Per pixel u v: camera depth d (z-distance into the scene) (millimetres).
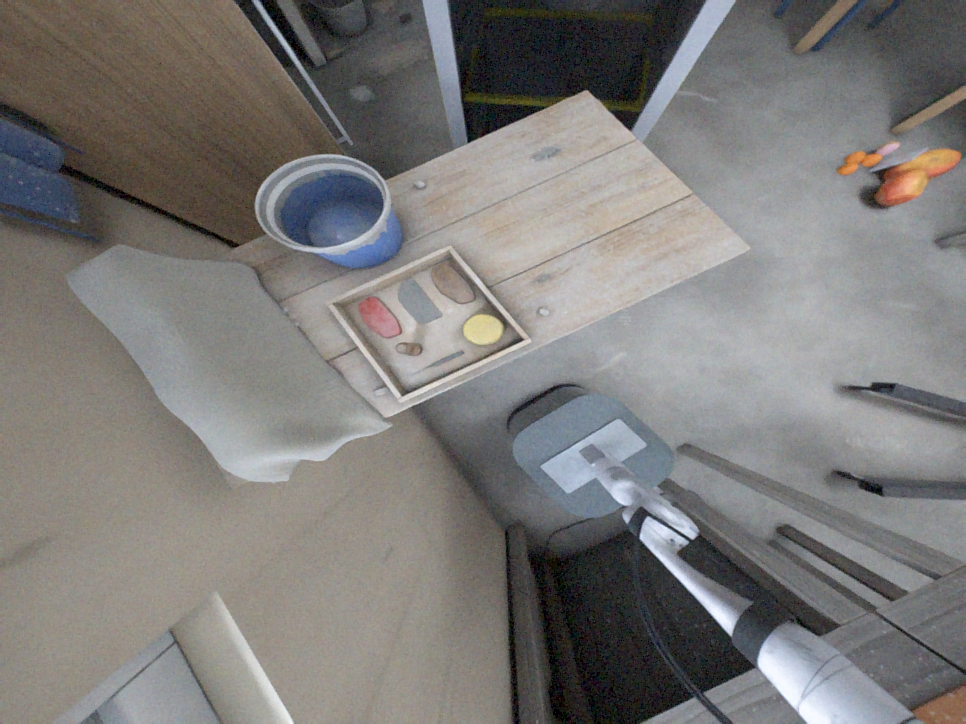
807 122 1109
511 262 341
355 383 330
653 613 672
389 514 544
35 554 205
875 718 190
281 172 277
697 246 333
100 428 281
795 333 1010
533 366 1037
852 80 1123
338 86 1226
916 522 918
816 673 216
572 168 355
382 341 329
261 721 255
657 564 786
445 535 652
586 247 339
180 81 400
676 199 342
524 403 1021
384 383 329
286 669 274
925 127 1086
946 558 407
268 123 496
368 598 392
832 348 998
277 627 290
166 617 235
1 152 304
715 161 1106
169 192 532
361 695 309
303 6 1287
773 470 957
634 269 333
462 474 993
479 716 410
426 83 1208
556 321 329
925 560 415
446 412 1029
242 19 371
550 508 973
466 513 815
